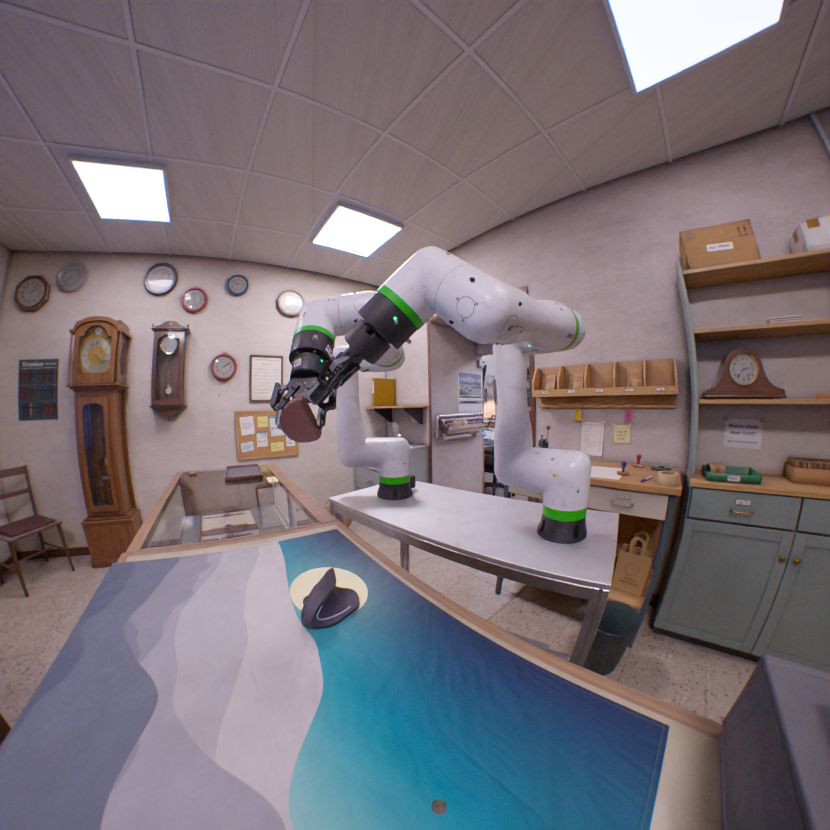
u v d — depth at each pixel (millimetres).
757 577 511
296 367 548
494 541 709
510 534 742
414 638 314
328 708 190
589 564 518
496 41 471
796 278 470
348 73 631
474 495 1132
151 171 821
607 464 1335
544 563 562
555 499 669
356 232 1971
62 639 546
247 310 2288
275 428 2501
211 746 113
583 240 1394
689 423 1017
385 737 159
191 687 170
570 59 476
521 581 569
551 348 578
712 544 706
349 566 512
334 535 656
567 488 646
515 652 268
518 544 676
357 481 3006
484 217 1806
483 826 73
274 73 563
